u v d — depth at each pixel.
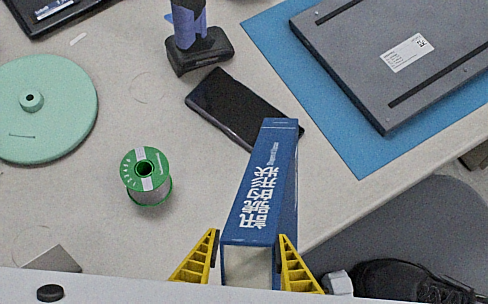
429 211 1.036
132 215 0.727
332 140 0.775
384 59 0.808
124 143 0.769
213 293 0.138
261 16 0.860
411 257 1.001
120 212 0.729
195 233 0.719
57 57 0.805
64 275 0.141
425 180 1.072
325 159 0.765
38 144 0.744
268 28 0.851
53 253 0.608
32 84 0.780
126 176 0.690
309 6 0.869
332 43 0.818
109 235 0.716
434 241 1.013
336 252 1.005
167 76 0.815
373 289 0.925
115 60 0.825
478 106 0.801
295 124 0.391
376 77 0.795
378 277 0.926
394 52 0.813
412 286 0.922
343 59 0.807
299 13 0.839
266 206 0.276
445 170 1.573
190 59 0.781
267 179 0.306
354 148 0.770
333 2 0.849
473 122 0.793
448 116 0.794
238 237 0.249
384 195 0.745
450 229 1.022
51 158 0.746
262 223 0.260
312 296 0.140
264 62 0.828
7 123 0.755
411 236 1.016
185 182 0.748
